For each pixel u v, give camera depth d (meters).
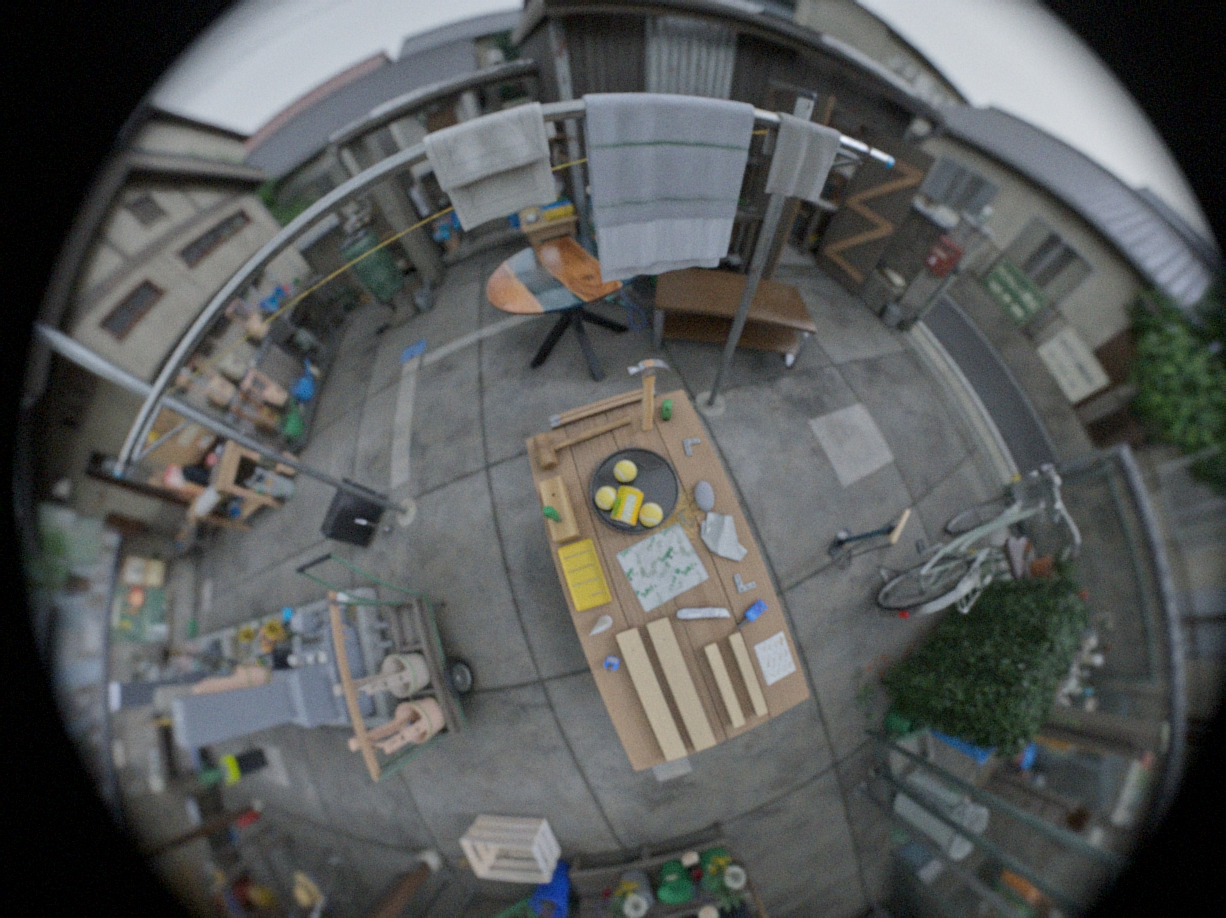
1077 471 0.772
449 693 1.105
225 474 1.019
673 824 0.969
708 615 0.761
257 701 0.430
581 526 0.874
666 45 0.558
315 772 0.793
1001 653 0.599
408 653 1.166
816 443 1.809
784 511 1.649
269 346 1.489
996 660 0.595
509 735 1.190
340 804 0.726
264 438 1.485
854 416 1.896
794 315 1.674
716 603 0.789
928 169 0.865
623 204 0.396
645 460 0.944
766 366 2.042
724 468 1.749
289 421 1.692
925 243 1.560
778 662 0.715
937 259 1.430
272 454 0.645
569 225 1.817
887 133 0.964
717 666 0.699
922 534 1.549
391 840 0.696
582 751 1.174
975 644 0.790
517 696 1.287
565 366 2.046
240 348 1.103
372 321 2.591
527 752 1.155
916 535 1.550
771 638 0.743
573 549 0.846
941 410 1.964
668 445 0.963
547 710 1.264
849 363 2.100
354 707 0.616
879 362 2.135
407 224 1.776
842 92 0.724
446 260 2.793
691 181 0.369
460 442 1.844
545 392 1.965
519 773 1.094
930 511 1.608
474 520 1.649
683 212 0.435
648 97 0.209
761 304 1.701
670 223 0.462
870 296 2.379
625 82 0.782
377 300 2.014
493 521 1.648
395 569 1.522
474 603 1.473
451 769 1.054
